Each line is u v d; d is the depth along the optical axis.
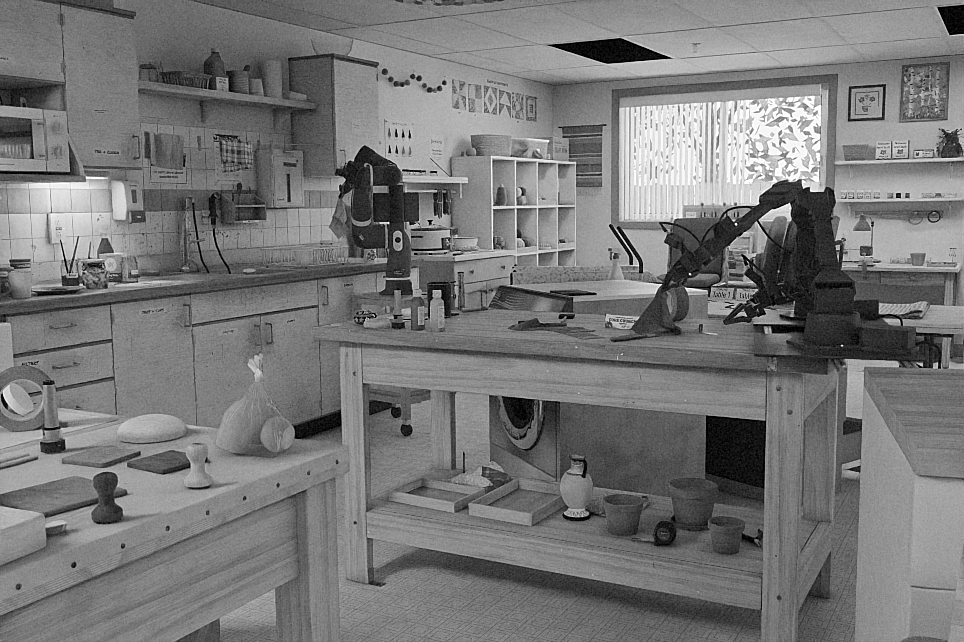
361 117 5.946
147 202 4.933
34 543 1.244
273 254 5.387
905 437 1.378
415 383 3.078
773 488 2.573
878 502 1.648
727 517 2.864
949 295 7.128
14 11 3.880
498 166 7.785
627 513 2.937
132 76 4.407
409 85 6.995
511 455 4.036
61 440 1.748
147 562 1.431
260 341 4.803
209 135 5.288
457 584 3.251
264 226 5.708
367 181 5.173
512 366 2.906
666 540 2.859
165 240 5.049
